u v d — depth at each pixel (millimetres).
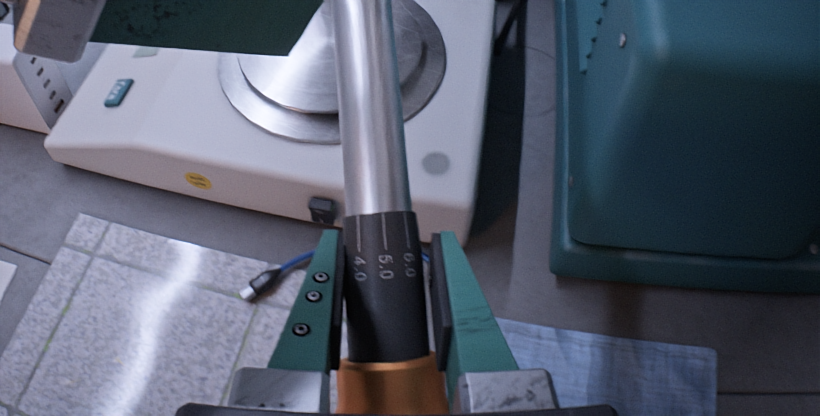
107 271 367
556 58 449
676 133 231
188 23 117
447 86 386
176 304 348
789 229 252
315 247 374
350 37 161
